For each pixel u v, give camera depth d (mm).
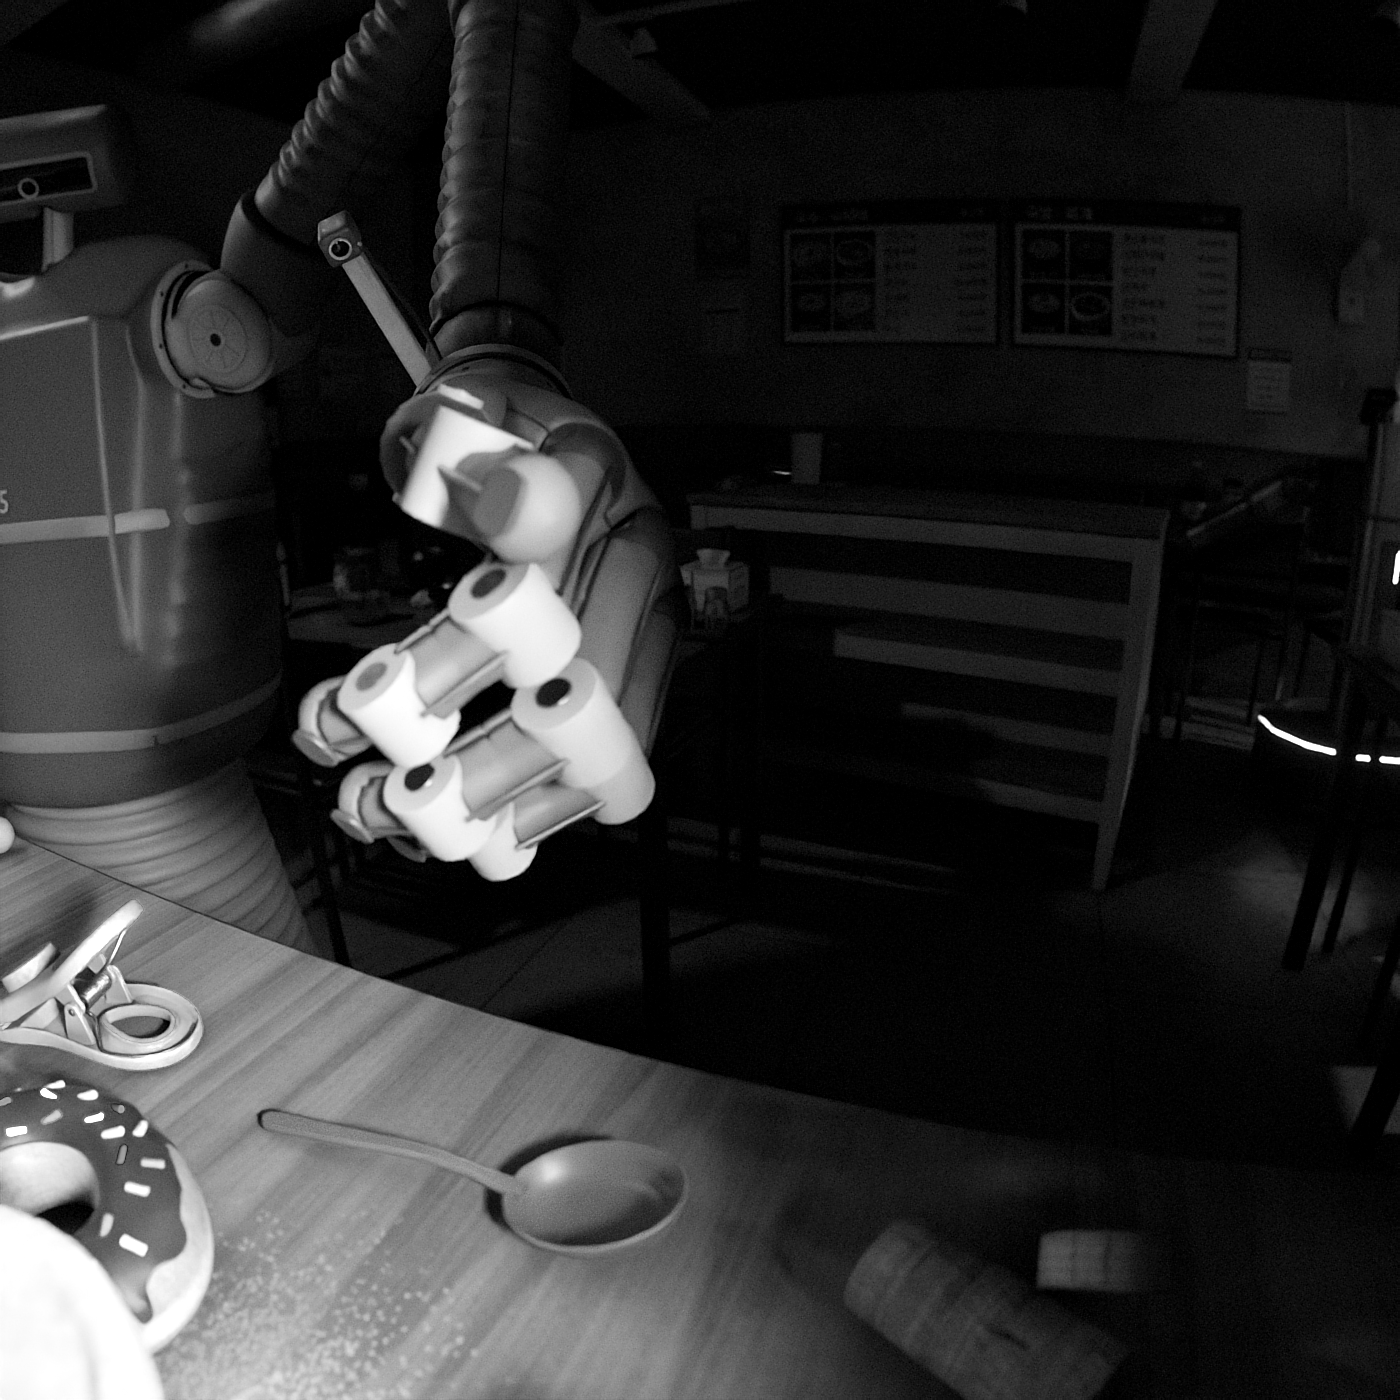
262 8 2252
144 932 372
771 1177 250
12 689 807
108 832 877
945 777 2209
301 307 759
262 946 368
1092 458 3874
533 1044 313
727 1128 271
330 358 4372
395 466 269
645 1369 185
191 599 837
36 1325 106
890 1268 185
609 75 3411
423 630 234
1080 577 2167
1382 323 3183
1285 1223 207
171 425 804
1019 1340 160
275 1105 272
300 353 833
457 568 2349
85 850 877
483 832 257
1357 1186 214
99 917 381
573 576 253
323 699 240
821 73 3545
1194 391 3613
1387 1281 179
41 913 379
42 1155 202
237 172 3560
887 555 2444
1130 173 3442
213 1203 226
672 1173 232
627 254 4430
